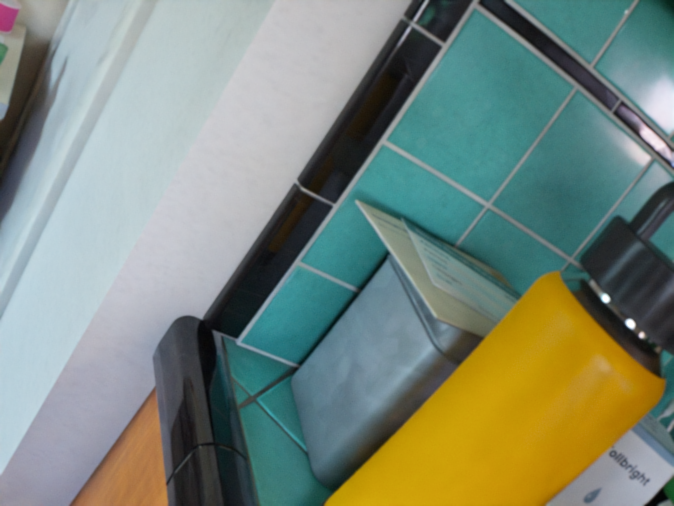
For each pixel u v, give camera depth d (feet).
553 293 0.976
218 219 1.655
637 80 1.335
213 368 1.695
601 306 0.921
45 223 2.957
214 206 1.633
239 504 1.381
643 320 0.861
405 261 1.320
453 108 1.422
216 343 1.794
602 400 0.905
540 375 0.965
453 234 1.626
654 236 1.599
